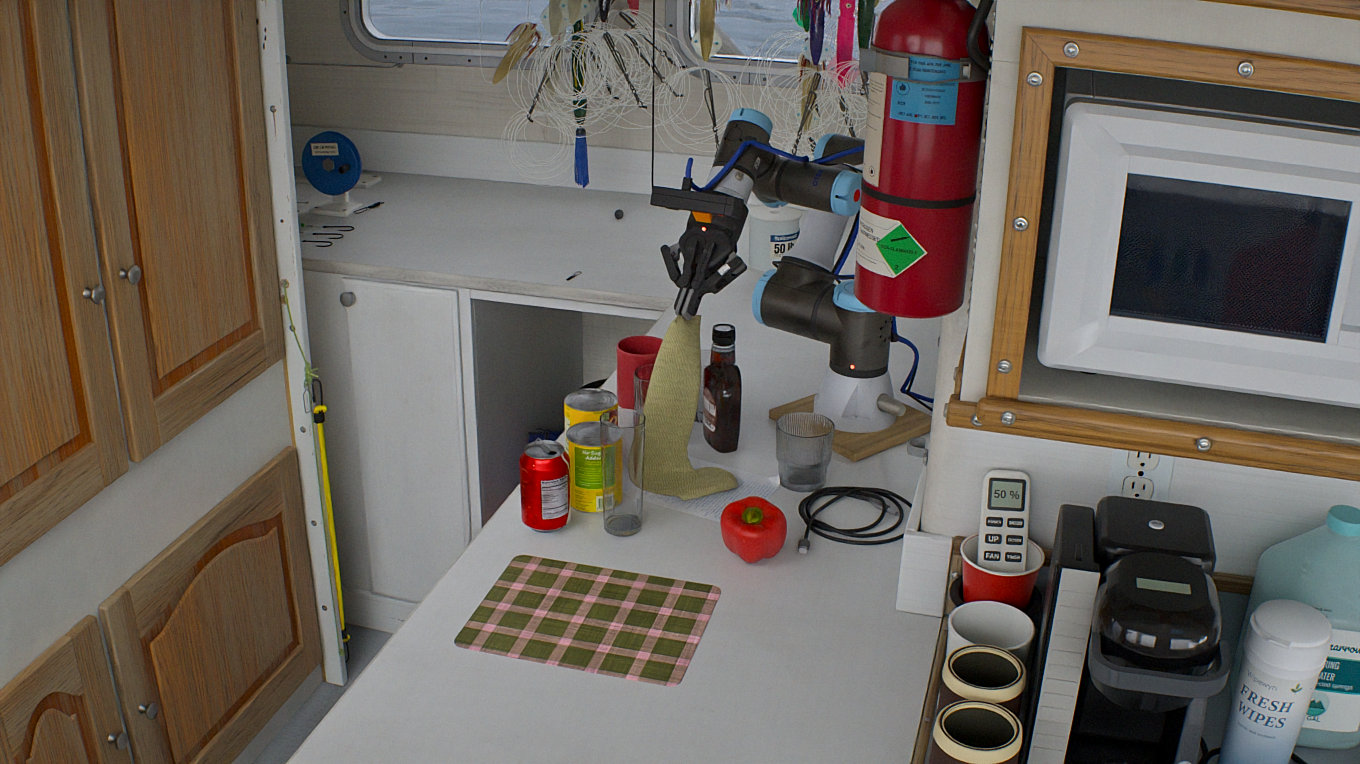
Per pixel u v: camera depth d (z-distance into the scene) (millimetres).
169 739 2348
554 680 1472
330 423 2942
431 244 2854
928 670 1493
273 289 2508
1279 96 1122
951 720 1267
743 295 2587
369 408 2869
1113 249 1098
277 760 2678
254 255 2433
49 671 1985
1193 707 1213
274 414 2610
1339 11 928
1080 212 1084
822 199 1857
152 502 2248
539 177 3273
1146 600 1156
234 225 2356
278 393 2615
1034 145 1049
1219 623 1146
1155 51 991
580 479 1798
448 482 2884
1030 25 1023
